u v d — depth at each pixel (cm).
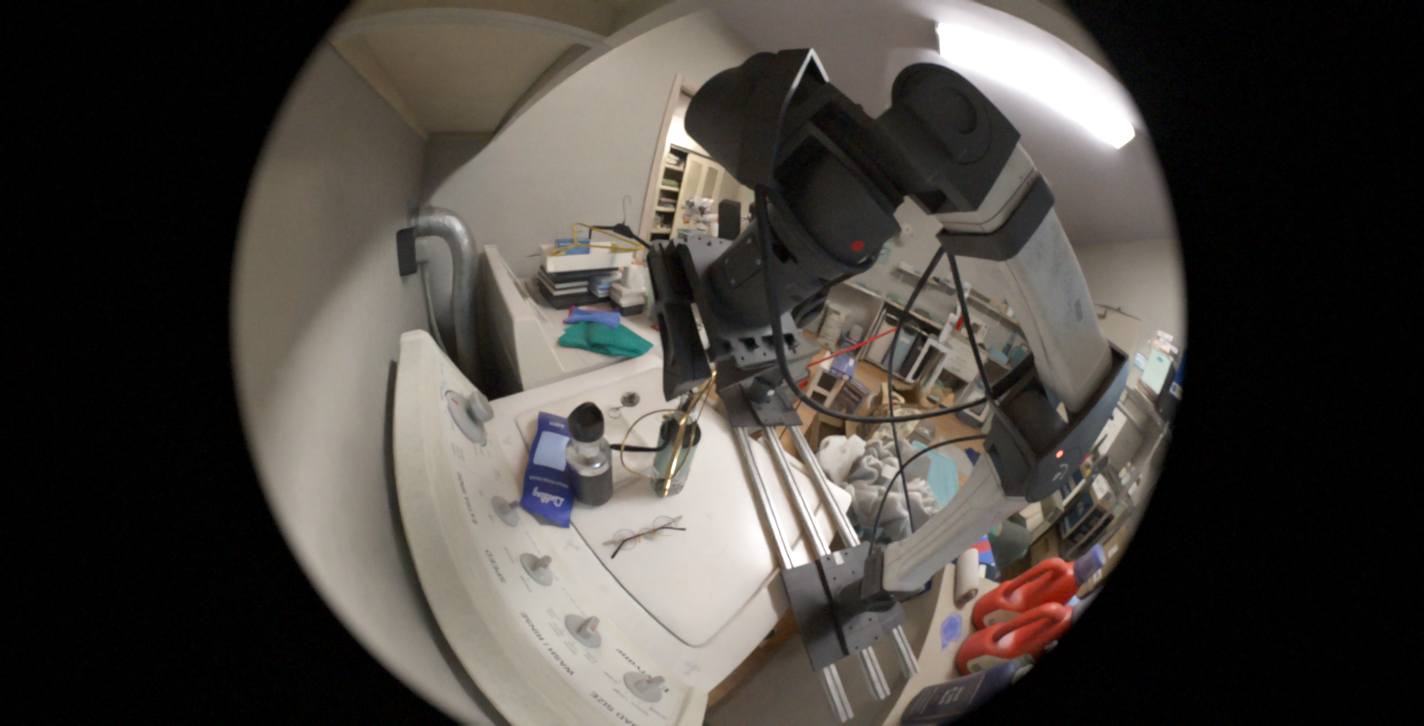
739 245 15.4
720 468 51.2
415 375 24.5
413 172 44.5
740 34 122.6
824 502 45.8
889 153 9.0
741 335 16.5
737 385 74.6
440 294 84.0
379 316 25.6
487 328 108.5
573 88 86.2
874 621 18.7
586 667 8.7
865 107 175.3
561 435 45.4
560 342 74.0
